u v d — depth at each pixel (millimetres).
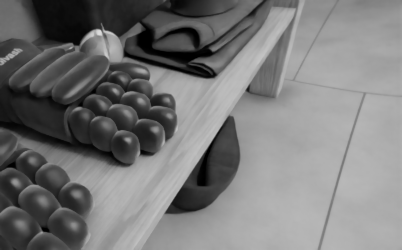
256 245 498
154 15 540
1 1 593
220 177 532
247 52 510
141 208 321
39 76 372
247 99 764
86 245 300
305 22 998
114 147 343
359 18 956
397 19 910
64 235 266
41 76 370
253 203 554
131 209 322
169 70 505
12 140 300
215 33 460
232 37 491
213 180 531
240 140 669
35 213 275
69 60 389
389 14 936
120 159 353
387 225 497
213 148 609
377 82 739
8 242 271
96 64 374
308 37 930
